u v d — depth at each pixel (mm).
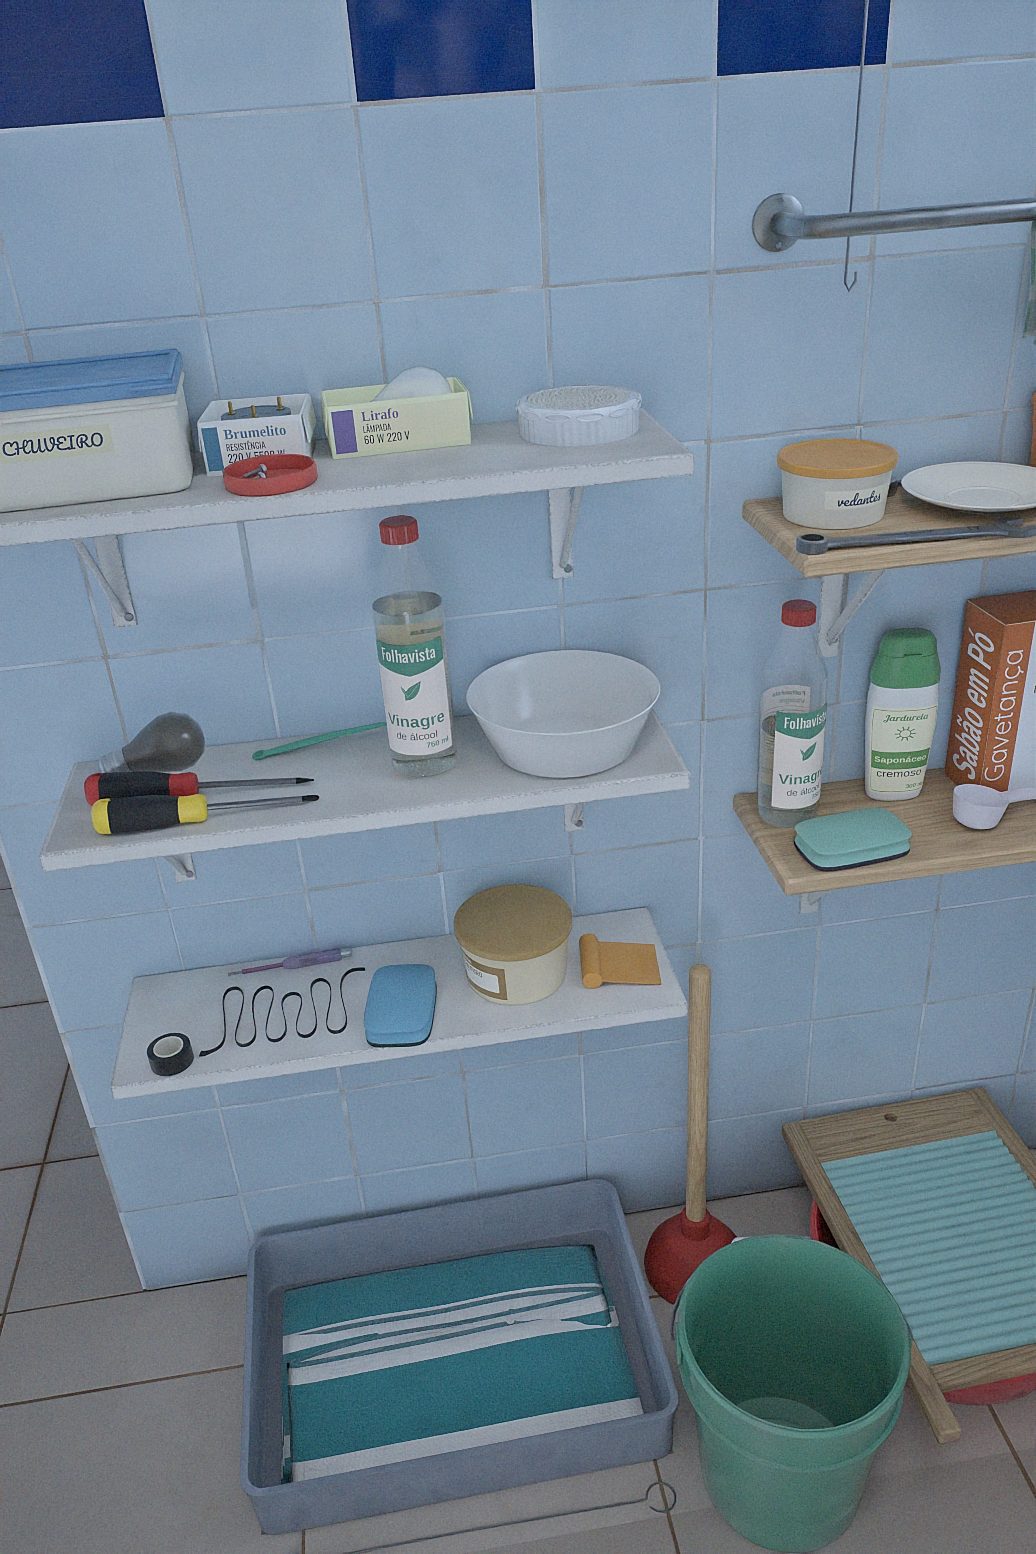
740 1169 1662
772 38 999
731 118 1024
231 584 1160
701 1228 1522
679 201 1050
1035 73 1041
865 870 1212
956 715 1317
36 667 1172
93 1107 1447
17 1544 1329
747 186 1052
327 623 1192
